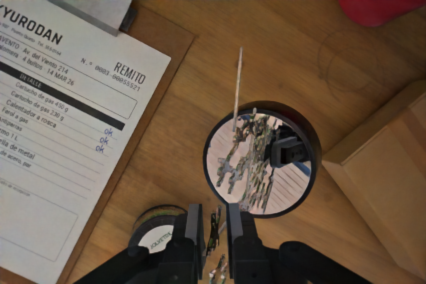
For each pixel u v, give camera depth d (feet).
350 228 1.439
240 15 1.387
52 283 1.285
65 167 1.292
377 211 1.258
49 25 1.286
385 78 1.457
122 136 1.317
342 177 1.307
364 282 0.433
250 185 0.821
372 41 1.451
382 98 1.456
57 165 1.289
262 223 1.397
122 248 1.334
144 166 1.344
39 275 1.280
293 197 0.851
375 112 1.435
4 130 1.268
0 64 1.267
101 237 1.325
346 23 1.438
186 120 1.362
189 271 0.442
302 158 0.827
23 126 1.275
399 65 1.465
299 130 0.817
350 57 1.440
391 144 1.265
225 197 0.906
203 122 1.370
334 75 1.432
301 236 1.415
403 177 1.271
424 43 1.478
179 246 0.523
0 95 1.267
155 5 1.349
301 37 1.416
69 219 1.293
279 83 1.405
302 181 0.837
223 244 1.378
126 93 1.319
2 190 1.267
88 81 1.302
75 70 1.297
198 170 1.368
